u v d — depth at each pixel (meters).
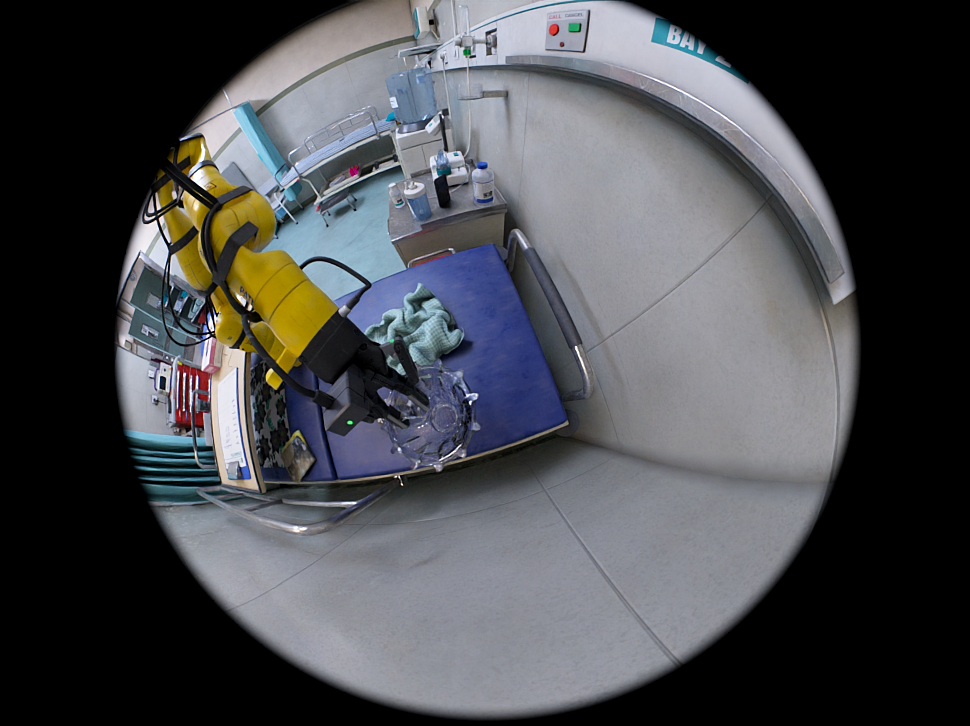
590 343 0.579
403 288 0.583
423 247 0.716
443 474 1.032
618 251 0.344
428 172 0.748
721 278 0.153
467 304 0.561
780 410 0.074
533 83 0.236
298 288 0.148
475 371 0.510
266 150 0.778
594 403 0.648
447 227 0.665
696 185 0.126
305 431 0.464
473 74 0.383
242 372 0.335
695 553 0.081
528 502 0.462
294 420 0.473
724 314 0.163
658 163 0.160
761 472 0.083
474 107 0.572
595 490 0.388
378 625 0.083
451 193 0.684
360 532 0.405
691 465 0.245
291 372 0.518
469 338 0.534
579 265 0.500
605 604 0.089
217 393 0.311
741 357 0.144
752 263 0.097
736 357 0.153
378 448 0.458
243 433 0.286
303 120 0.873
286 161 1.253
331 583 0.152
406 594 0.167
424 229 0.628
